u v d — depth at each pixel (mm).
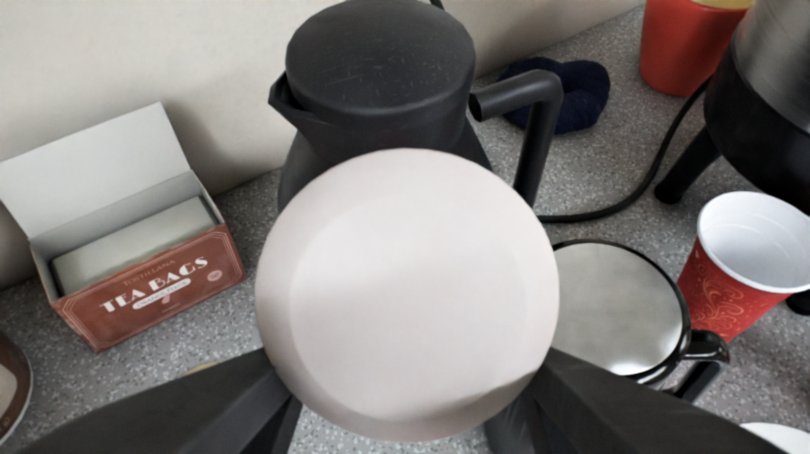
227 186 558
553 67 626
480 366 110
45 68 396
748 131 421
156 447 78
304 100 269
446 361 109
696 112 621
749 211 418
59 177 421
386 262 106
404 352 109
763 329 470
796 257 404
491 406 114
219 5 435
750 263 441
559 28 680
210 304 485
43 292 493
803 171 398
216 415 89
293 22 479
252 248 519
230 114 505
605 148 590
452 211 104
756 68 406
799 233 402
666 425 87
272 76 503
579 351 278
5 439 418
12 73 387
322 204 106
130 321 454
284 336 109
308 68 269
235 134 522
